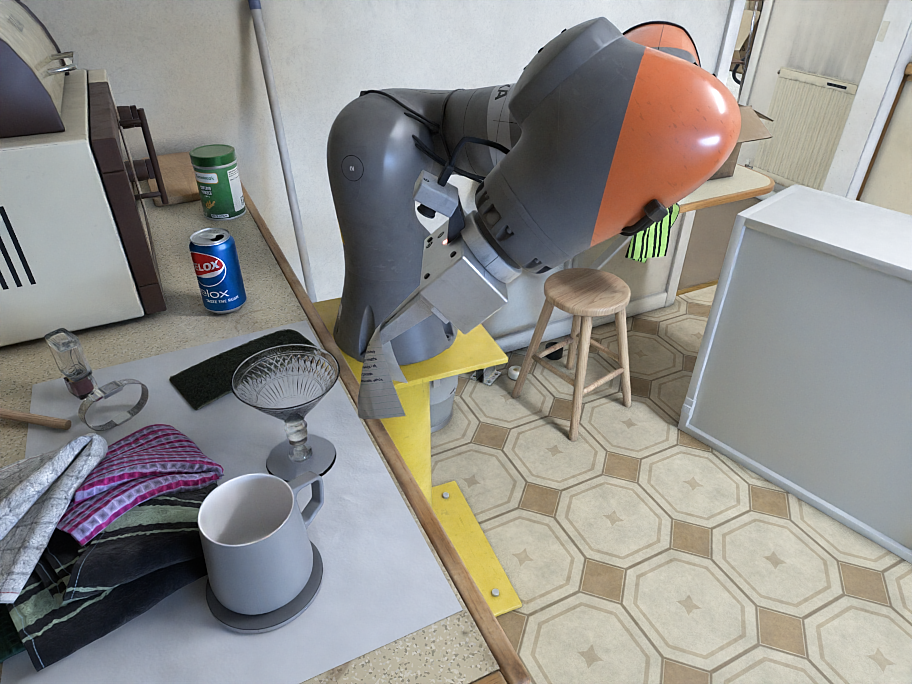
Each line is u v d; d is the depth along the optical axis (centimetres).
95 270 86.5
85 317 89.2
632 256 173.6
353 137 92.8
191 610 55.2
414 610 55.3
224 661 51.5
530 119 48.5
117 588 53.8
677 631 149.8
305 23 154.5
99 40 138.1
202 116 155.0
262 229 121.5
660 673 141.5
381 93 95.6
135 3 137.5
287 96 161.3
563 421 211.5
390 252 103.2
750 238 167.5
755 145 371.8
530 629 150.1
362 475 68.5
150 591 53.9
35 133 79.2
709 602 156.2
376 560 59.6
